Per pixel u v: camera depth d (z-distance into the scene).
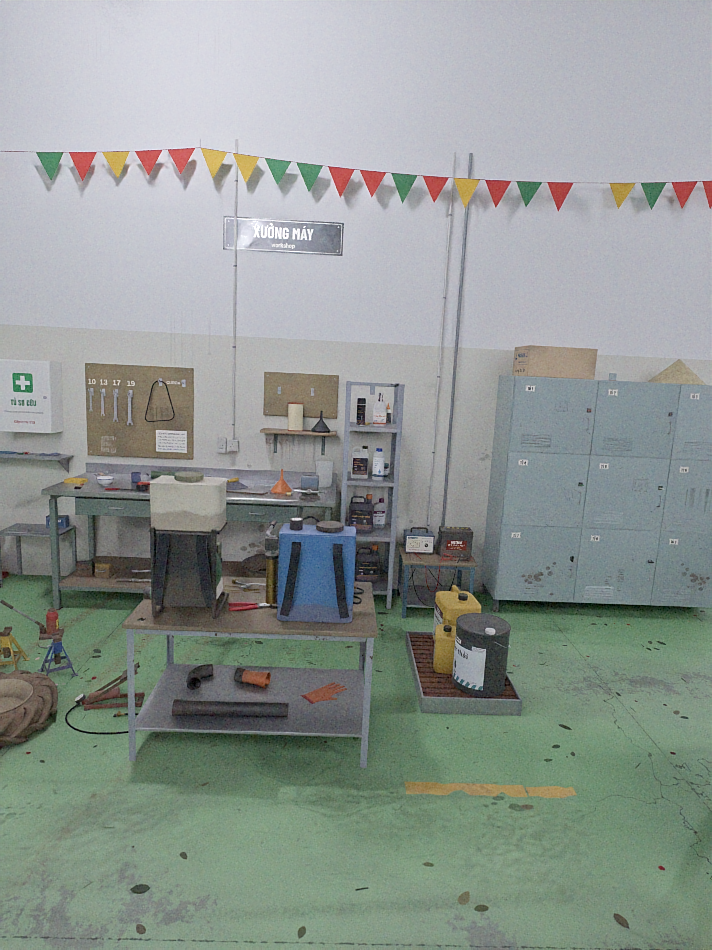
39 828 2.198
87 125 4.184
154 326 4.432
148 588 2.580
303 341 4.475
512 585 4.377
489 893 2.015
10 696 2.932
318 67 4.153
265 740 2.783
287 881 2.023
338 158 4.258
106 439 4.549
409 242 4.368
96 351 4.454
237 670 2.976
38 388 4.313
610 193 4.340
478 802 2.445
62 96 4.149
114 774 2.504
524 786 2.555
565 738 2.914
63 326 4.417
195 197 4.282
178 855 2.108
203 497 2.452
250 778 2.521
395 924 1.885
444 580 4.828
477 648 3.057
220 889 1.980
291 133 4.223
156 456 4.582
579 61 4.183
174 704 2.661
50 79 4.128
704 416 4.190
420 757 2.715
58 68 4.118
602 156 4.295
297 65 4.148
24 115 4.164
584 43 4.164
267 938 1.818
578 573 4.372
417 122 4.229
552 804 2.454
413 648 3.625
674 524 4.323
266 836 2.213
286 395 4.523
